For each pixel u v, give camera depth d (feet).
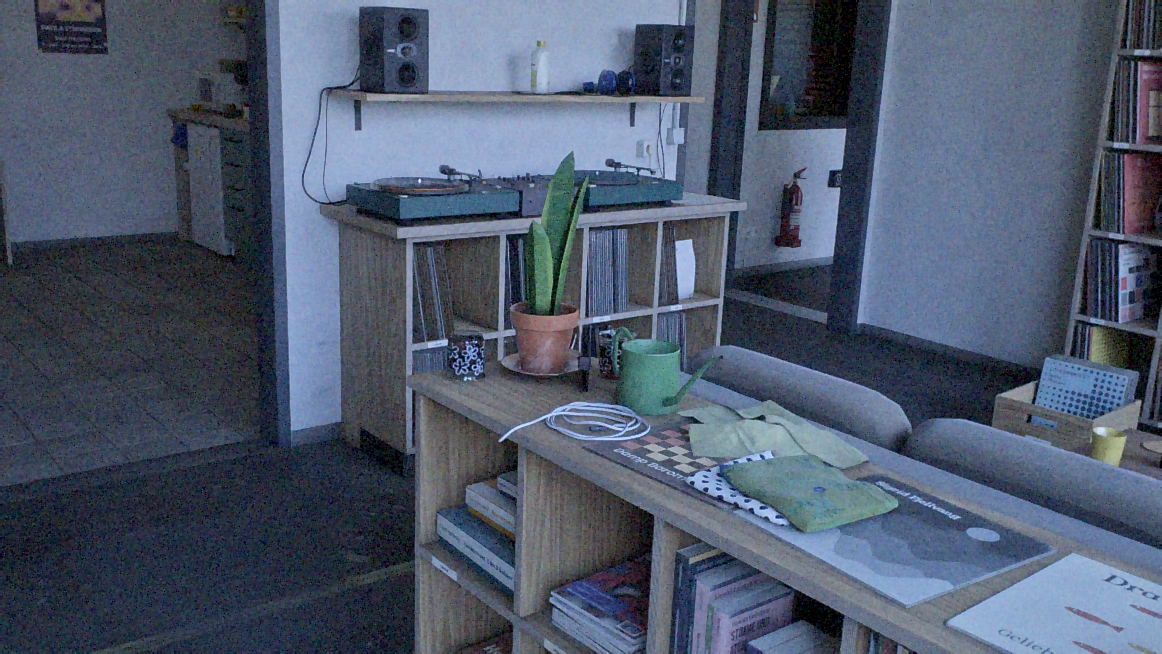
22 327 17.502
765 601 5.376
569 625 6.341
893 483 5.641
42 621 8.921
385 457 12.375
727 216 14.191
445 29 12.943
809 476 5.382
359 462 12.522
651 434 6.206
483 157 13.669
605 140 14.820
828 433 6.184
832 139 24.796
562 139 14.367
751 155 23.274
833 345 18.503
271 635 8.834
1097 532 5.375
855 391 6.821
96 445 12.709
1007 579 4.678
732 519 5.157
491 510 7.133
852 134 18.602
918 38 17.764
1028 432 13.401
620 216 12.874
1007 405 13.553
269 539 10.506
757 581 5.537
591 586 6.472
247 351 16.710
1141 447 9.952
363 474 12.183
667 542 5.402
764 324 19.742
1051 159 16.263
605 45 14.463
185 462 12.311
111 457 12.372
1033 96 16.362
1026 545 4.982
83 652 8.504
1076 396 13.878
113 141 23.964
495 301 12.274
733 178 21.917
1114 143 14.328
